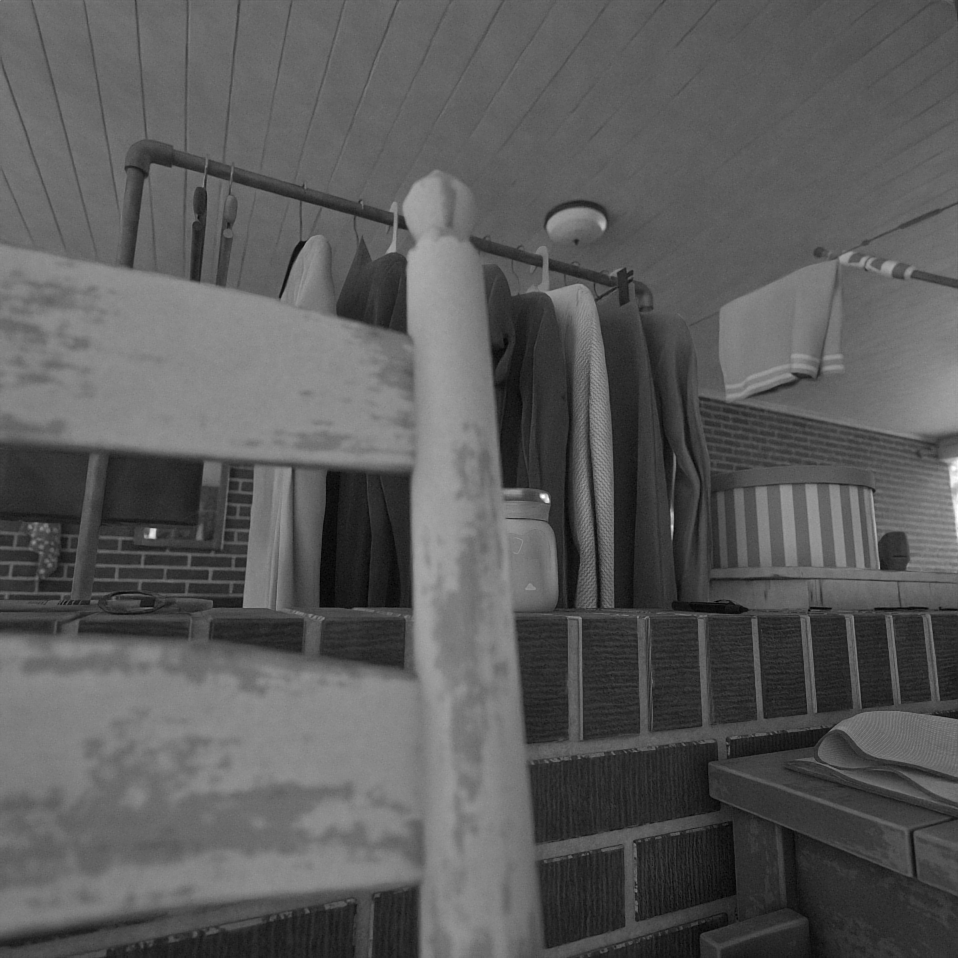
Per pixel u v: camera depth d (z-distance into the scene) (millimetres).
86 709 173
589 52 1907
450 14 1788
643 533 912
